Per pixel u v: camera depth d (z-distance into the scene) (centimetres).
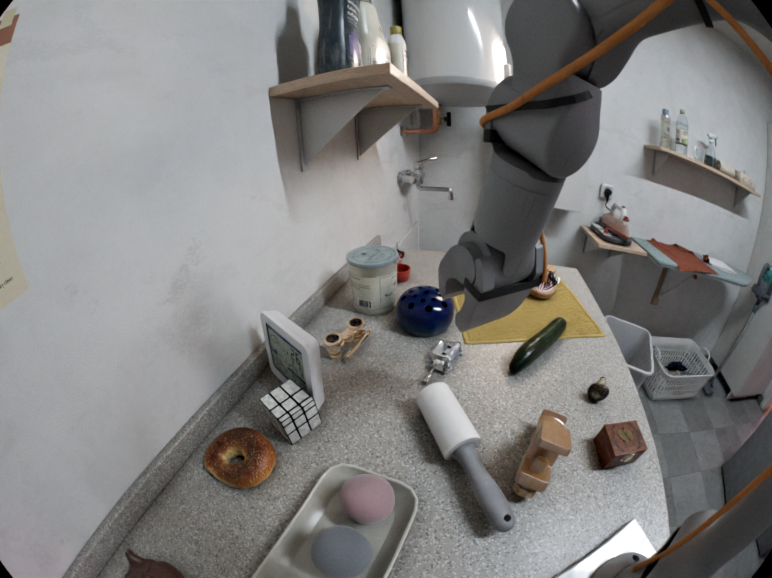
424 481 29.5
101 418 19.3
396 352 51.5
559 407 36.6
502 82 16.2
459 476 29.6
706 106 60.2
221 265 37.9
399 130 108.3
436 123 104.3
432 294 54.9
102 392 20.0
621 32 6.3
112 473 18.8
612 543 15.2
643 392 122.5
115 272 21.9
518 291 26.9
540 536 20.4
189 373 33.3
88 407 17.8
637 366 101.7
